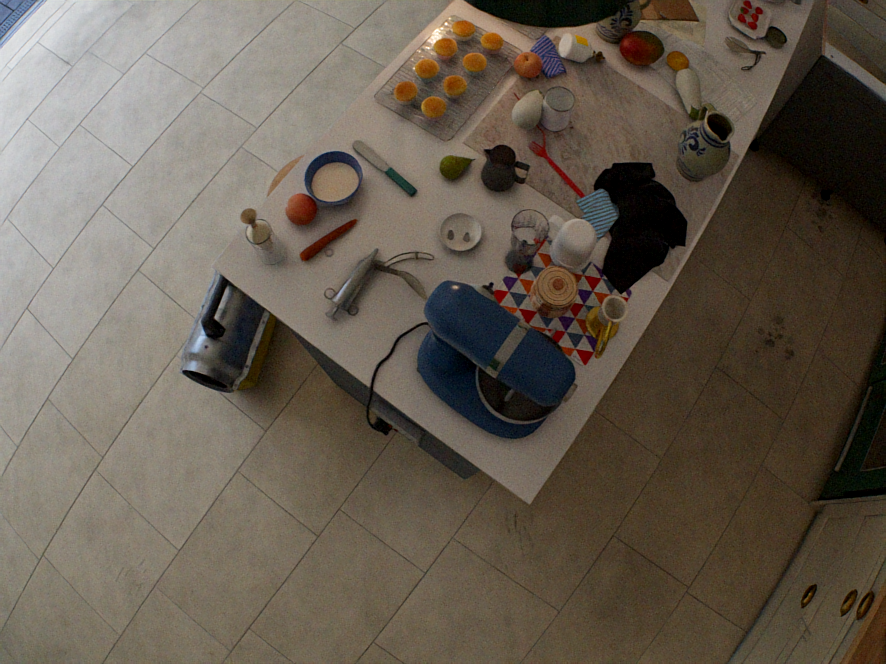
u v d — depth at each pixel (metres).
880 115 1.889
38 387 2.473
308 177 1.630
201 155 2.721
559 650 2.236
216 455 2.414
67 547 2.312
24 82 2.880
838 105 2.042
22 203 2.688
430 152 1.703
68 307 2.558
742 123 1.739
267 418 2.449
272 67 2.830
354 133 1.719
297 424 2.443
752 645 2.026
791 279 2.580
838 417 2.433
